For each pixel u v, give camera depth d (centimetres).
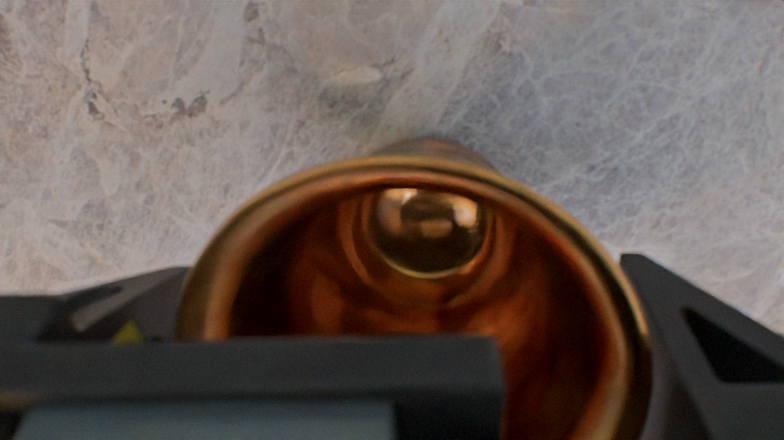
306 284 15.7
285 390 6.3
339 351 6.7
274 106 18.8
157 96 19.1
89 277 21.6
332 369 6.5
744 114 17.5
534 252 15.5
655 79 17.4
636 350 9.8
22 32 18.9
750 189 18.2
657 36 17.0
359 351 6.6
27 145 20.1
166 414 6.4
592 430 11.0
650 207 18.7
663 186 18.4
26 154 20.2
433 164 9.1
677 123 17.8
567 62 17.5
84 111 19.5
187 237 20.7
